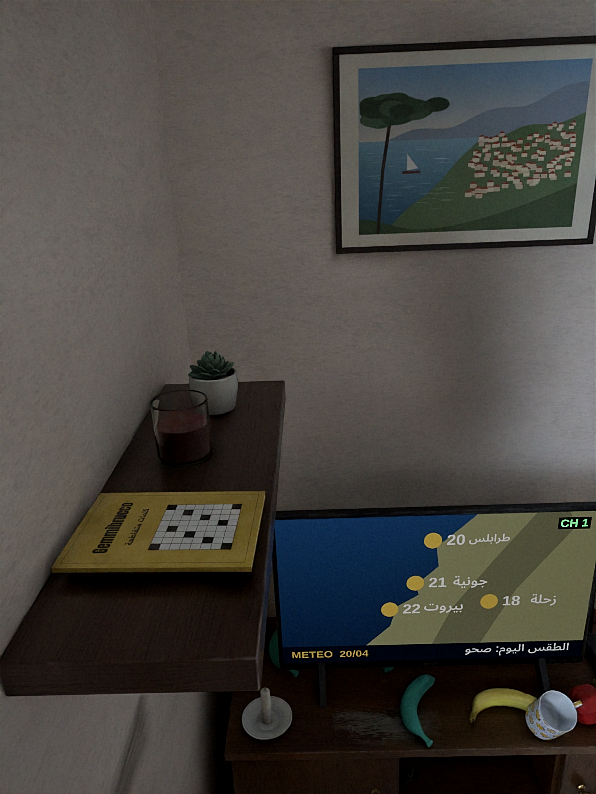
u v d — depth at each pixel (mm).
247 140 1286
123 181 981
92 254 831
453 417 1514
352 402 1502
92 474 804
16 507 599
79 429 765
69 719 706
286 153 1294
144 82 1129
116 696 868
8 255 600
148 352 1095
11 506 589
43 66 695
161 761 1092
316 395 1496
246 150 1293
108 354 882
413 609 1422
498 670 1520
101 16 900
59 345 713
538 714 1303
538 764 1493
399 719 1401
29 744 609
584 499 1597
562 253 1366
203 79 1244
